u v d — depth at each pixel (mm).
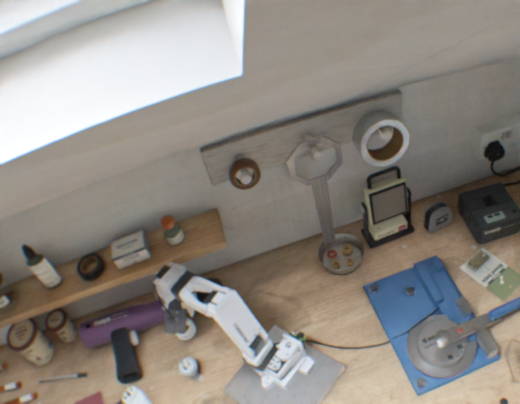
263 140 923
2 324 816
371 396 934
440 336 952
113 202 879
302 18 224
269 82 401
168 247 941
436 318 1025
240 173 955
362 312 1061
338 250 1163
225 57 316
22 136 275
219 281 1085
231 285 1107
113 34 288
